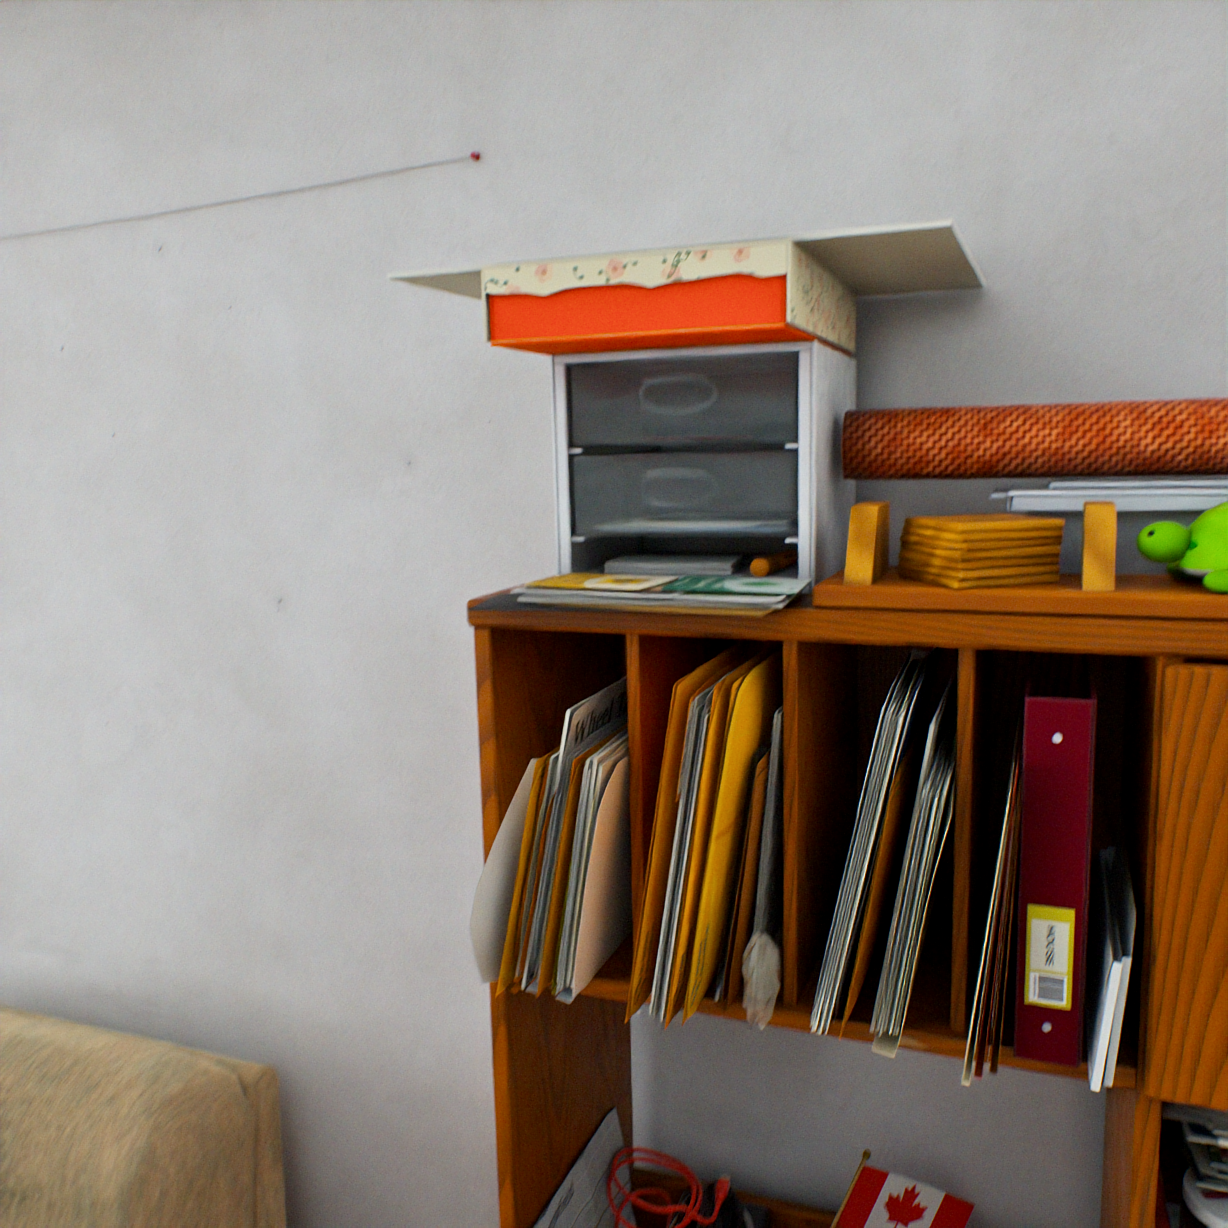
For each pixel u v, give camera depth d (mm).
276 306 1465
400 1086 1583
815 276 935
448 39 1320
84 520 1646
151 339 1550
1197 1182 899
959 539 854
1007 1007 958
